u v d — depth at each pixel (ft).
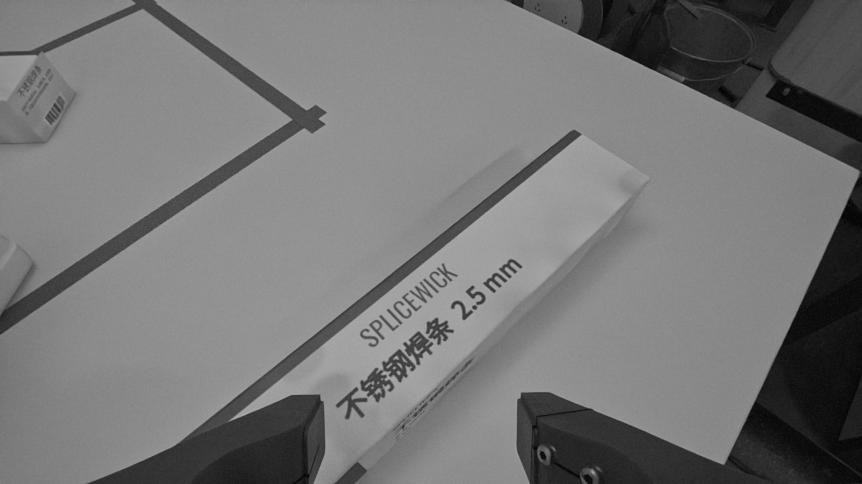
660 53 3.458
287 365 0.637
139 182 0.985
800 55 1.981
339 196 0.968
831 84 1.886
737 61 3.727
